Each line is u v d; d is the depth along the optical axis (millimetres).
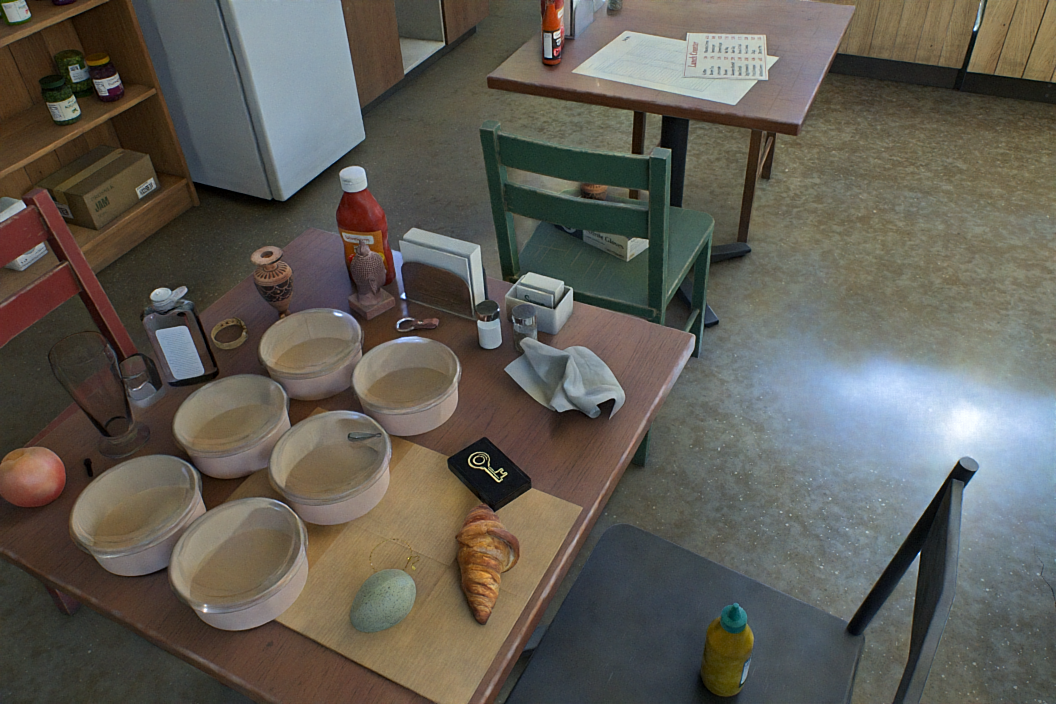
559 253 2027
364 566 1018
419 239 1348
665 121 2349
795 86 1974
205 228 3033
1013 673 1666
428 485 1109
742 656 1119
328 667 926
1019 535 1907
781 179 3118
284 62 2883
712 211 2975
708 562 1358
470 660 921
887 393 2263
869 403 2238
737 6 2379
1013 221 2848
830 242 2801
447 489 1103
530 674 1228
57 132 2622
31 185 2845
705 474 2079
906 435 2147
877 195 3007
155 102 2896
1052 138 3262
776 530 1945
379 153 3404
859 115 3474
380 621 922
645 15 2357
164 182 3053
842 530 1938
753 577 1855
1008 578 1826
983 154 3192
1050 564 1847
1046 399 2221
